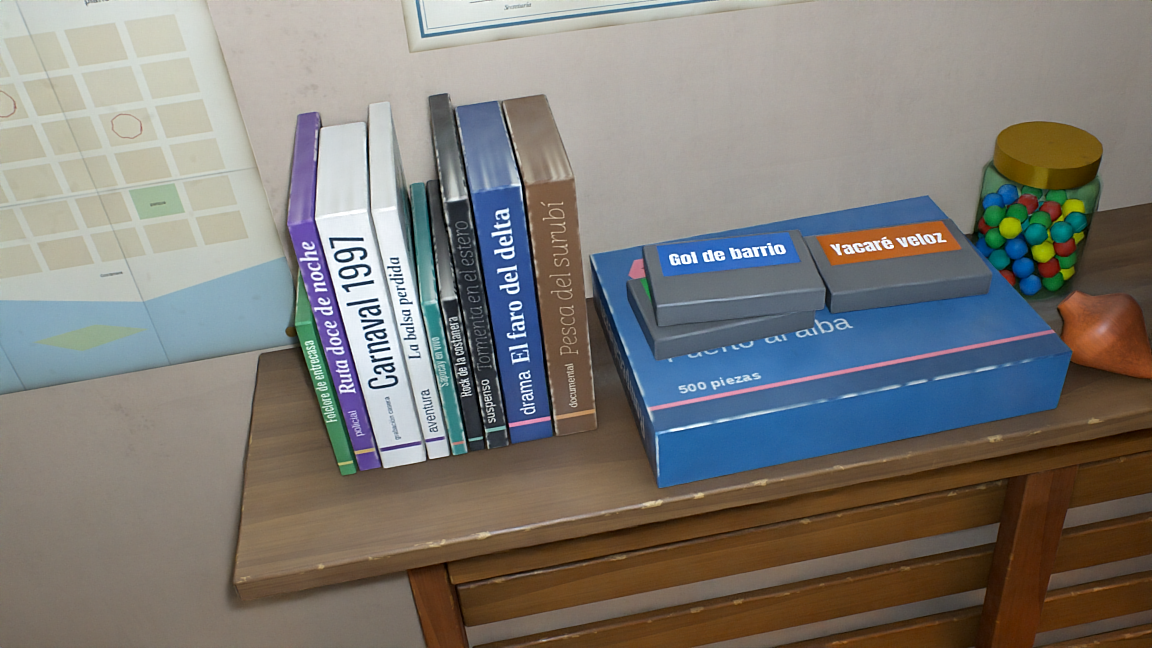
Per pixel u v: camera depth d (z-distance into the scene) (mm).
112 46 619
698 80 703
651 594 1031
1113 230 808
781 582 1057
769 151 746
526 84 682
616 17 664
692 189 754
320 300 578
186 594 913
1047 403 652
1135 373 665
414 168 704
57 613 899
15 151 647
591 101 698
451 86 674
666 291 651
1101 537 1066
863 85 728
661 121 716
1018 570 1023
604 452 658
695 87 705
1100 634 1179
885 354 640
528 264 588
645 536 904
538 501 629
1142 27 740
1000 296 677
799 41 699
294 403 720
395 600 968
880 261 688
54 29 607
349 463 653
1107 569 1149
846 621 1120
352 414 632
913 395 624
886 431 638
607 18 663
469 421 651
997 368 624
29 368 743
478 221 565
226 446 821
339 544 615
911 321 663
